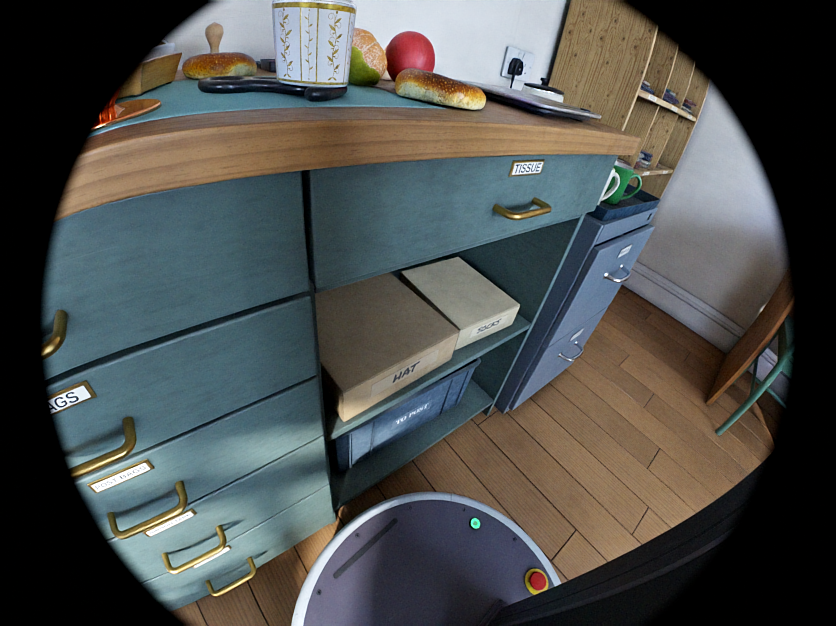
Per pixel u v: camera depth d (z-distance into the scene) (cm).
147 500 33.4
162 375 26.7
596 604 25.2
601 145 46.9
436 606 52.7
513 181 42.0
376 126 24.1
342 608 50.5
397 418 82.5
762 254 136.6
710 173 145.5
